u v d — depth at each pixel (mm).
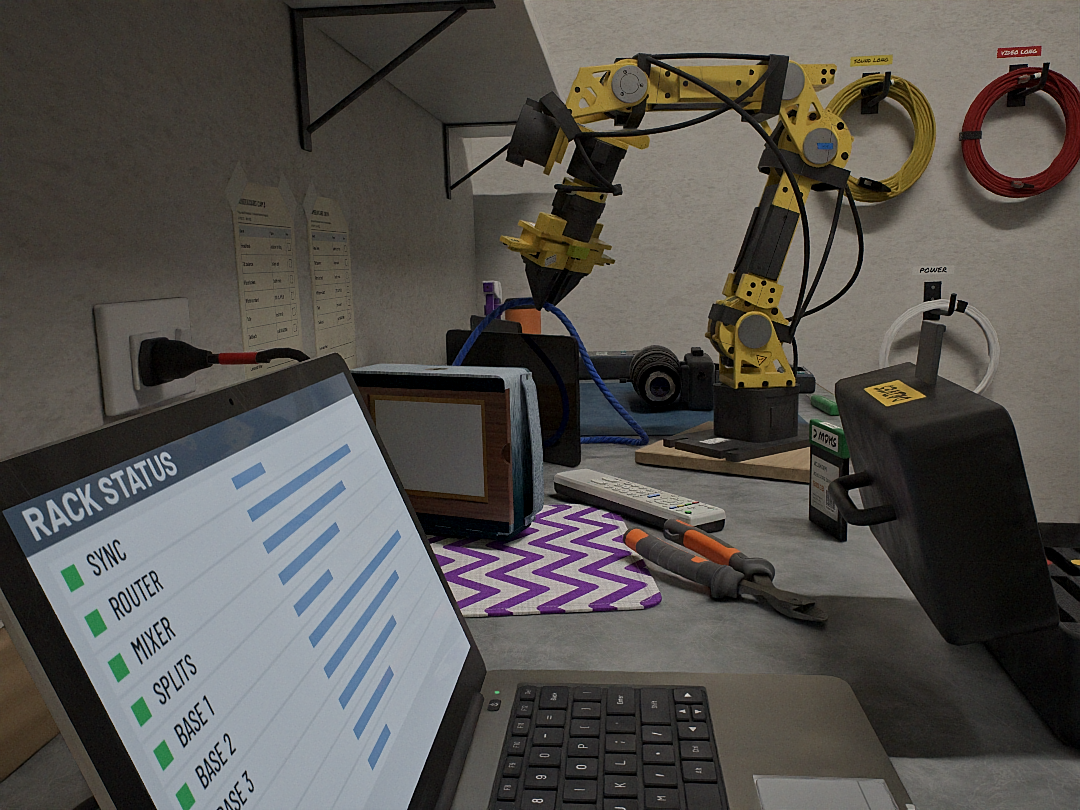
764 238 1077
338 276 1078
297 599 357
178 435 323
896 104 1958
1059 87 1868
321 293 1017
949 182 1974
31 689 487
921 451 451
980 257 1994
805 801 407
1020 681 525
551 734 469
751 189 2014
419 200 1522
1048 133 1941
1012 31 1914
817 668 565
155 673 262
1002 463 446
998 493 449
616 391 1738
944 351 2034
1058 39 1909
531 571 744
